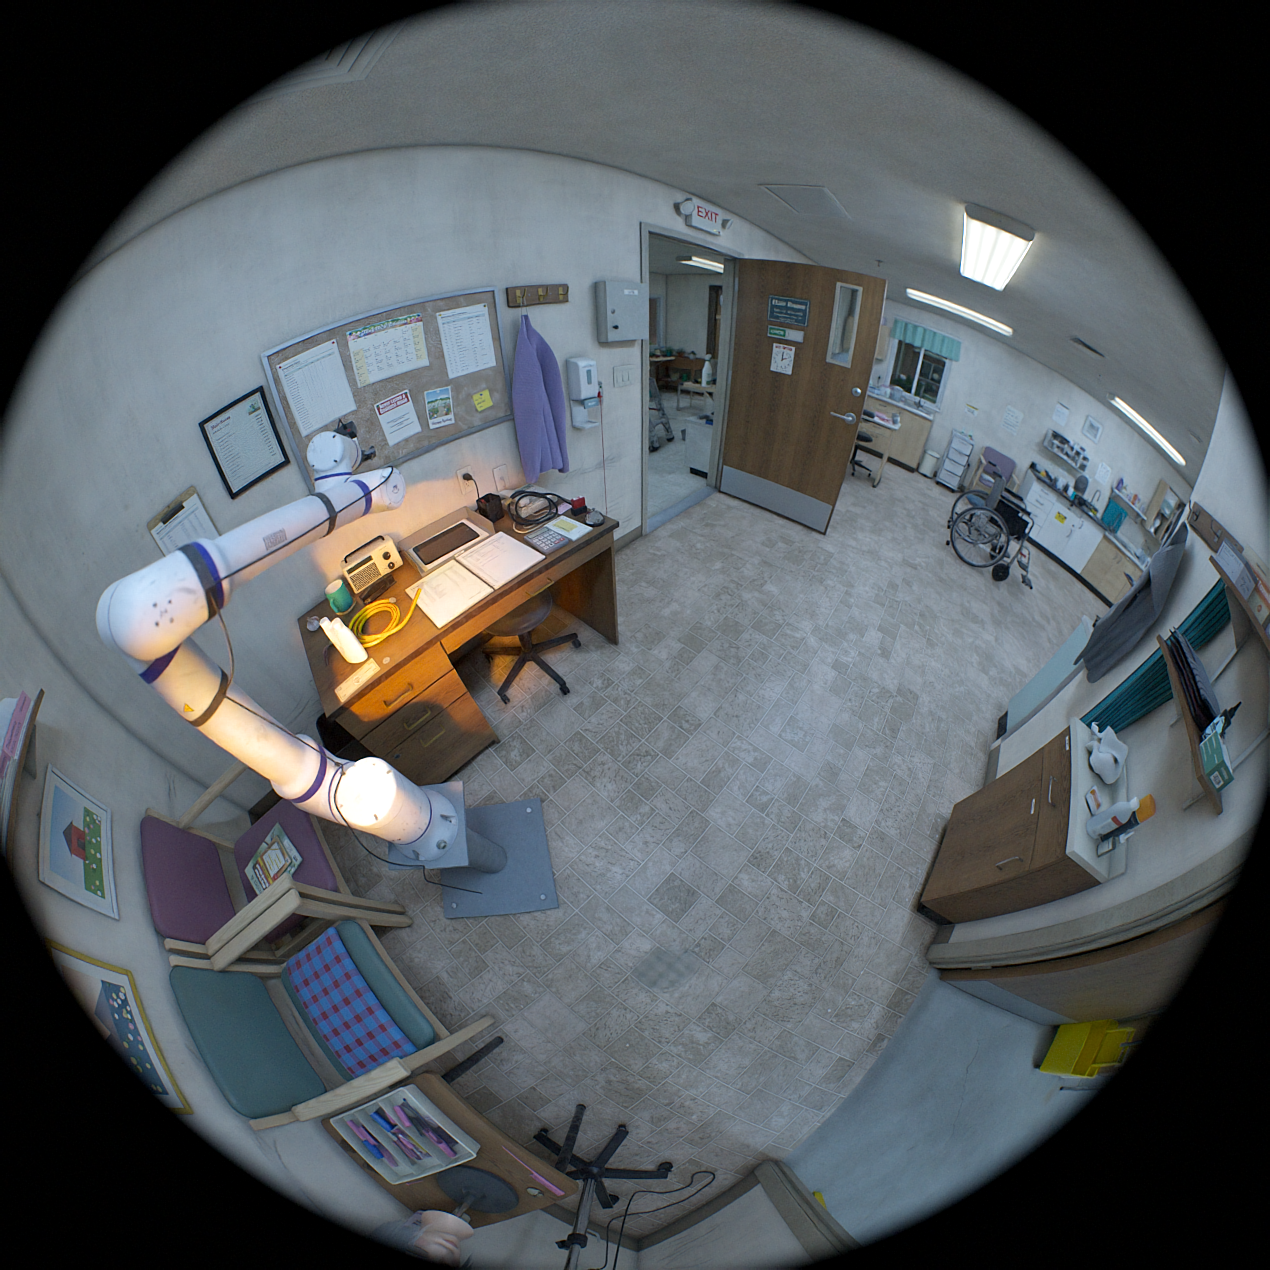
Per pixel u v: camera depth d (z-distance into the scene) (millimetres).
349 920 707
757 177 763
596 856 1268
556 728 1651
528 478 1600
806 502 2631
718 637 1998
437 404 1137
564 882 1197
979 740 1438
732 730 1623
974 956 577
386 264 649
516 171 622
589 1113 541
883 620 2064
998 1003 465
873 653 1889
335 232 437
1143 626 440
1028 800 672
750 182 833
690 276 4416
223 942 369
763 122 320
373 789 610
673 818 1366
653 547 2565
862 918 999
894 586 2292
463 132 335
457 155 445
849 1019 716
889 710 1632
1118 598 1991
